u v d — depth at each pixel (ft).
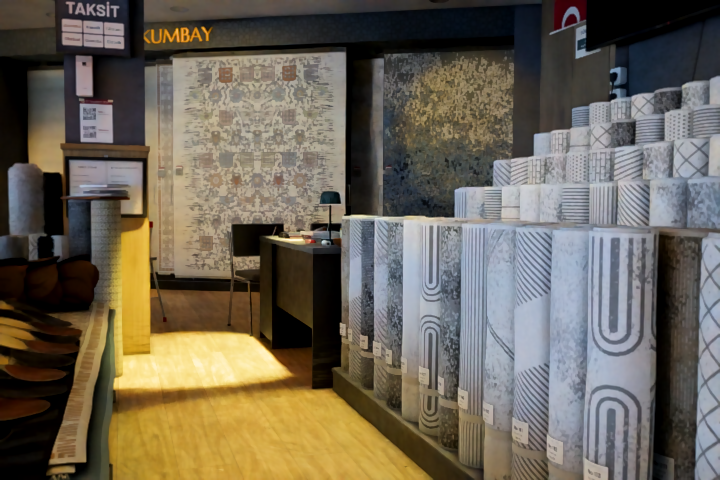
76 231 13.135
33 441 4.755
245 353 15.373
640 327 5.322
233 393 12.104
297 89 25.630
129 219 15.026
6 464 4.392
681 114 8.730
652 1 10.944
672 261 5.588
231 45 25.587
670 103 9.858
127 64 14.893
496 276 7.032
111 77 14.809
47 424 5.086
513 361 6.997
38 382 6.188
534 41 23.507
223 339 16.958
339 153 25.448
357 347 11.361
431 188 25.519
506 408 7.041
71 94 14.586
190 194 26.649
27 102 29.575
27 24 26.490
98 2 14.479
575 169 9.518
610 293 5.380
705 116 8.298
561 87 15.483
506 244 6.955
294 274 14.078
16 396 5.698
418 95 25.439
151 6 23.988
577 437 5.944
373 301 10.760
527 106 23.661
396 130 25.661
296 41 25.108
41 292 10.387
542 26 22.757
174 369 13.842
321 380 12.470
